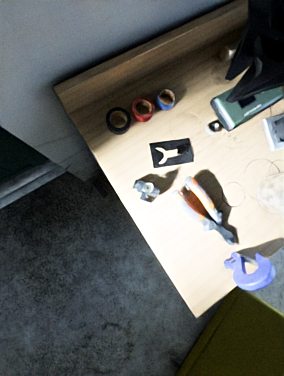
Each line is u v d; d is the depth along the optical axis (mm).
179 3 323
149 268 1160
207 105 426
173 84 418
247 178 425
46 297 1059
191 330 1166
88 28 269
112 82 362
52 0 214
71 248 1101
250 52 214
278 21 165
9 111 323
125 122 393
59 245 1093
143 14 301
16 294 1037
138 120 395
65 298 1073
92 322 1084
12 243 1056
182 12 346
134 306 1127
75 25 255
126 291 1127
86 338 1072
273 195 374
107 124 368
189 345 1156
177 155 403
